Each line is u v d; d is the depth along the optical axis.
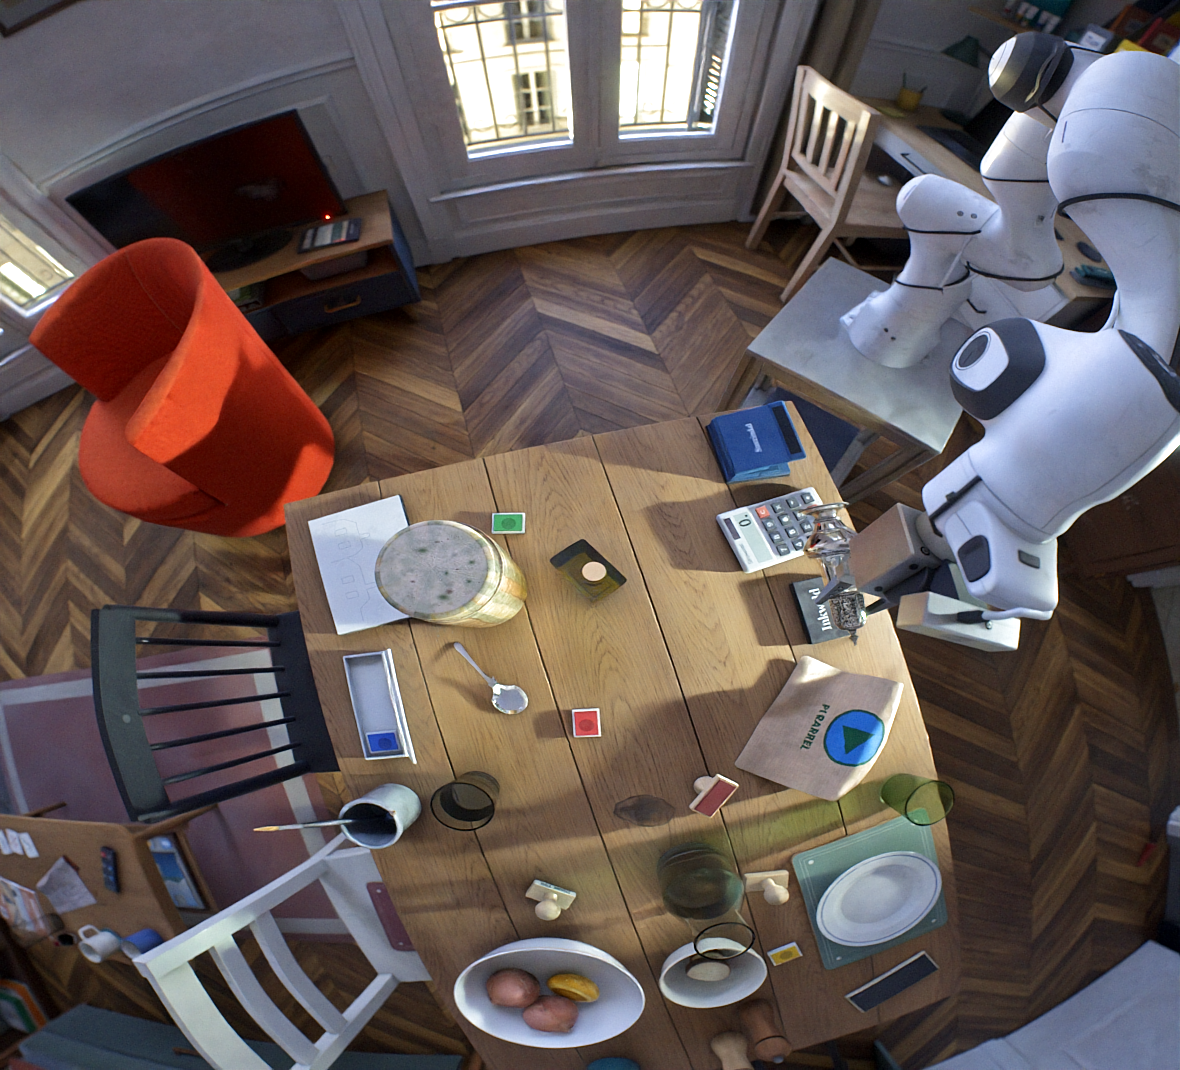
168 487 1.064
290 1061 0.856
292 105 0.949
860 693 0.617
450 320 1.736
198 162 0.891
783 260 1.794
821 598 0.414
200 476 1.008
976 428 1.573
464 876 0.602
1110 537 1.135
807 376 0.822
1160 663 1.301
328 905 1.197
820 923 0.541
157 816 0.543
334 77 0.897
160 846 1.104
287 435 1.228
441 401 1.641
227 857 1.237
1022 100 0.232
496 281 1.784
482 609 0.511
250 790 0.743
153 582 1.500
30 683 1.394
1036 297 1.011
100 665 0.570
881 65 1.006
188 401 0.837
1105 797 1.180
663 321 1.708
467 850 0.614
